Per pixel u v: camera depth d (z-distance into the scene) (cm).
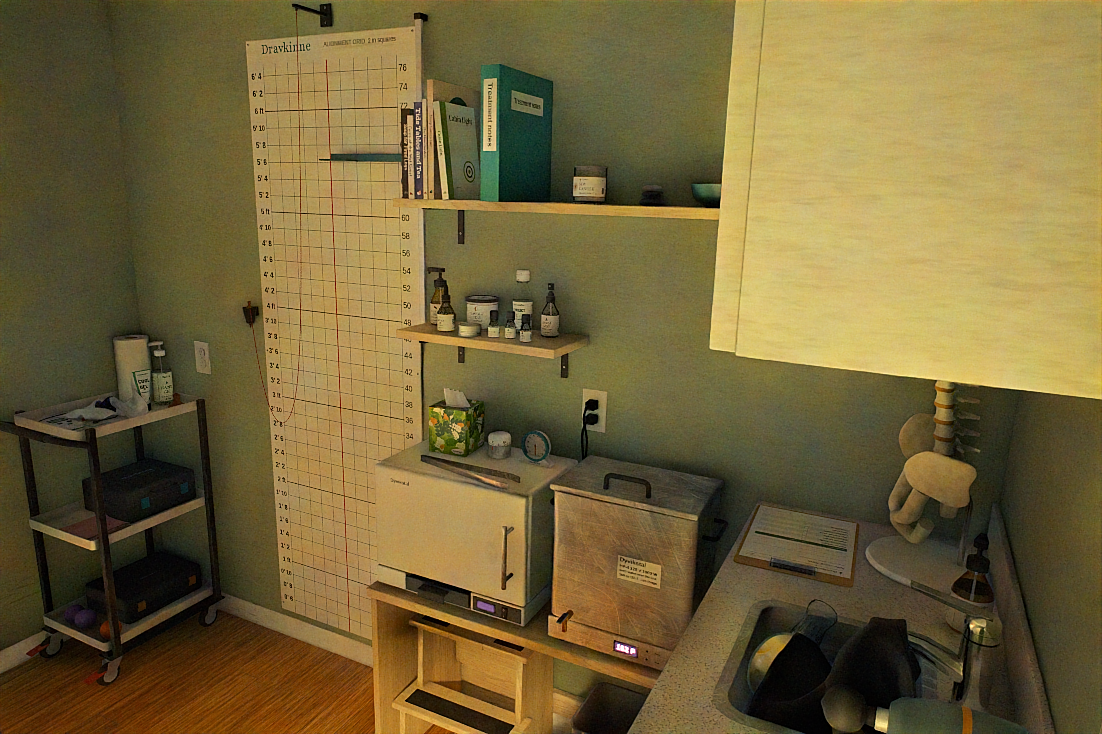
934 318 41.9
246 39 225.3
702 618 129.2
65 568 260.5
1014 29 37.7
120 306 266.7
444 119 176.6
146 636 249.1
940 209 40.7
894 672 108.9
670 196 176.5
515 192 173.7
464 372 213.2
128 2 244.7
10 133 228.1
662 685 111.1
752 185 44.9
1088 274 38.3
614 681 210.8
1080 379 39.4
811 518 170.3
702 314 178.6
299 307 235.7
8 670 245.7
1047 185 38.4
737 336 47.2
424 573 189.4
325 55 212.1
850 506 171.8
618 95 177.4
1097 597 80.9
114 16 248.9
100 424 236.2
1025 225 39.1
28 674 244.0
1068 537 96.9
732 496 184.2
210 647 260.9
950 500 134.5
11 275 233.3
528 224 194.8
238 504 269.4
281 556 262.8
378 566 196.5
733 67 44.3
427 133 178.1
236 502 269.6
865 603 135.5
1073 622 89.0
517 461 194.2
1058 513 104.2
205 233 249.7
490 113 164.0
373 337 224.5
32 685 238.7
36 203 237.2
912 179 41.1
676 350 183.3
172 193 253.1
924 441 154.8
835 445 170.6
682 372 183.8
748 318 46.6
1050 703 94.4
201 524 281.3
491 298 196.9
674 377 185.0
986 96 38.8
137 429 273.3
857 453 168.8
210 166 242.5
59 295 247.2
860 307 43.5
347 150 215.2
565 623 167.4
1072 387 39.6
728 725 103.1
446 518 182.6
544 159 184.6
